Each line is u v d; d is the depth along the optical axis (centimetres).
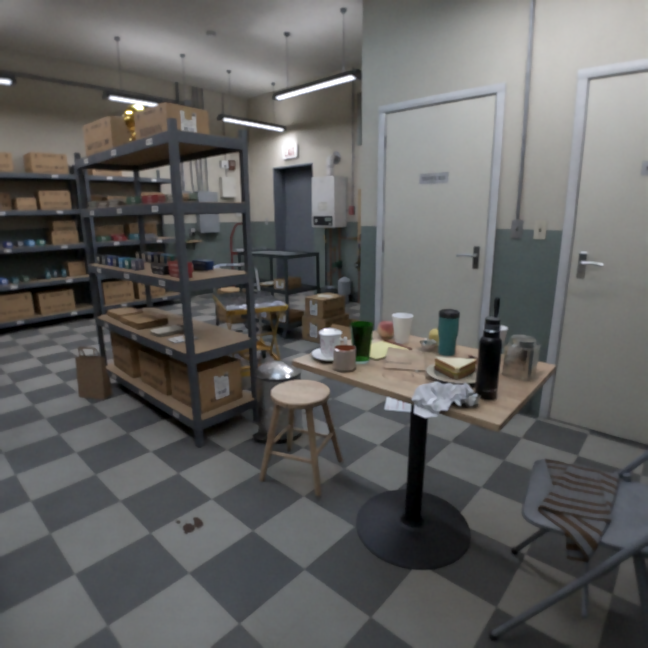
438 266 297.8
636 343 224.9
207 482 205.3
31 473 210.0
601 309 233.7
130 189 591.4
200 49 489.7
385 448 235.3
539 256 251.1
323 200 602.8
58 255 535.7
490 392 123.4
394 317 177.7
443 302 300.5
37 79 481.7
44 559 154.9
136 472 212.9
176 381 256.9
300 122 642.1
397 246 317.3
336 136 601.8
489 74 249.0
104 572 150.2
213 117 669.6
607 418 241.7
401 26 279.9
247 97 701.0
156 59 516.1
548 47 224.8
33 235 510.2
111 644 122.8
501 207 260.6
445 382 137.9
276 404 199.2
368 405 289.5
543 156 238.6
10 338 456.4
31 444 238.0
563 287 244.1
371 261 336.1
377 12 289.5
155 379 275.4
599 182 222.3
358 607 137.1
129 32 434.3
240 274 239.6
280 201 725.1
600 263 229.7
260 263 771.0
